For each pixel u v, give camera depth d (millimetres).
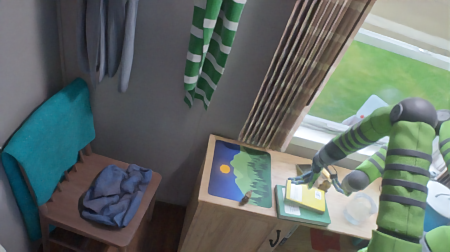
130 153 1785
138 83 1452
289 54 1187
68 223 1382
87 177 1558
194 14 1130
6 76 1019
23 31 1047
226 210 1397
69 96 1315
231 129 1606
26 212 1365
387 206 716
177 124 1609
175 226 1995
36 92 1245
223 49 1206
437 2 1139
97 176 1577
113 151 1783
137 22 1252
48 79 1318
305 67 1220
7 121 1093
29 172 1151
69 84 1344
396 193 711
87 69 1338
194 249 1661
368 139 949
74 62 1400
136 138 1699
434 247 969
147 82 1444
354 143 1004
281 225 1446
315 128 1635
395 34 1227
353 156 1657
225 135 1638
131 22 1111
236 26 1136
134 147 1749
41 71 1241
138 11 1221
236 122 1571
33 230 1499
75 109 1374
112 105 1553
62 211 1411
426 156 721
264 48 1287
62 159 1380
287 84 1285
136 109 1559
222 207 1383
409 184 703
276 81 1307
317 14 1085
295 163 1642
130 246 1837
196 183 1809
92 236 1384
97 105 1560
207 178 1420
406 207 693
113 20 1111
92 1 1074
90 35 1155
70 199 1459
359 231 1454
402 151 732
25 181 1254
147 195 1579
